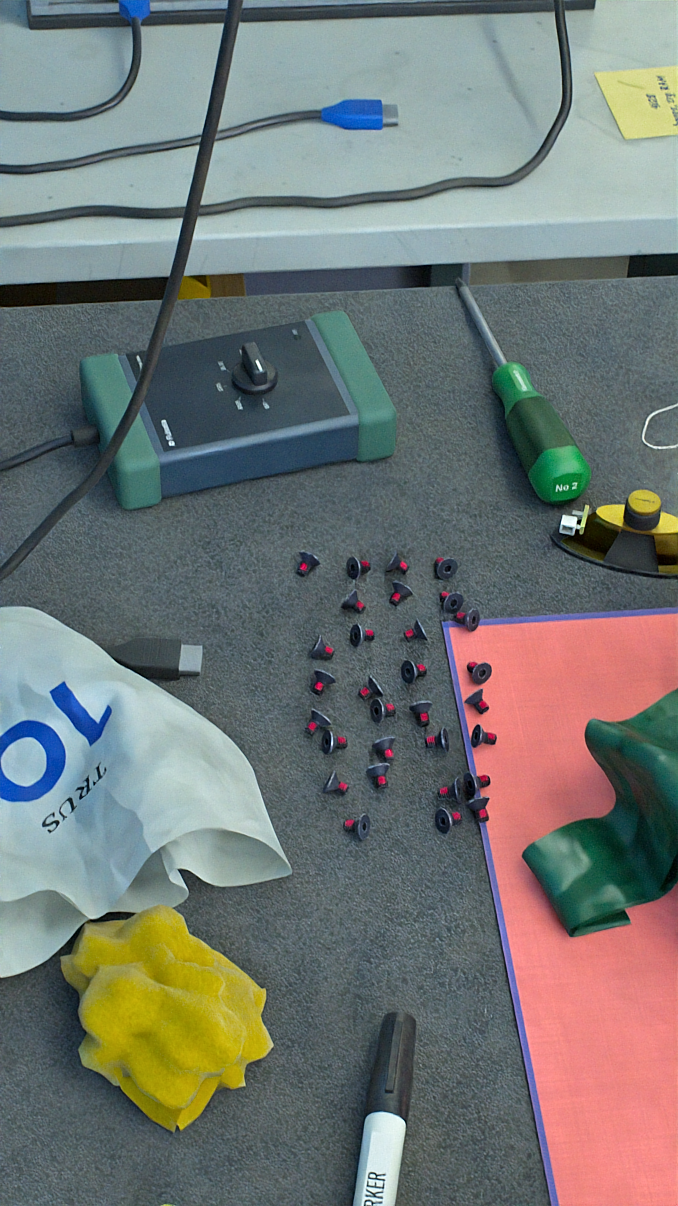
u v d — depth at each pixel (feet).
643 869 3.140
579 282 4.137
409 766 3.292
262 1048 2.887
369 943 3.064
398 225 4.141
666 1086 2.910
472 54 4.567
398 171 4.264
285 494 3.705
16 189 4.190
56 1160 2.815
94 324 4.012
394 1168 2.768
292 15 4.626
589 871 3.104
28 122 4.350
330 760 3.296
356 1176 2.810
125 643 3.409
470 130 4.370
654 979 3.029
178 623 3.488
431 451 3.791
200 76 4.482
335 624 3.495
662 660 3.452
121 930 2.984
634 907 3.114
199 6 4.586
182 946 2.949
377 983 3.018
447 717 3.362
